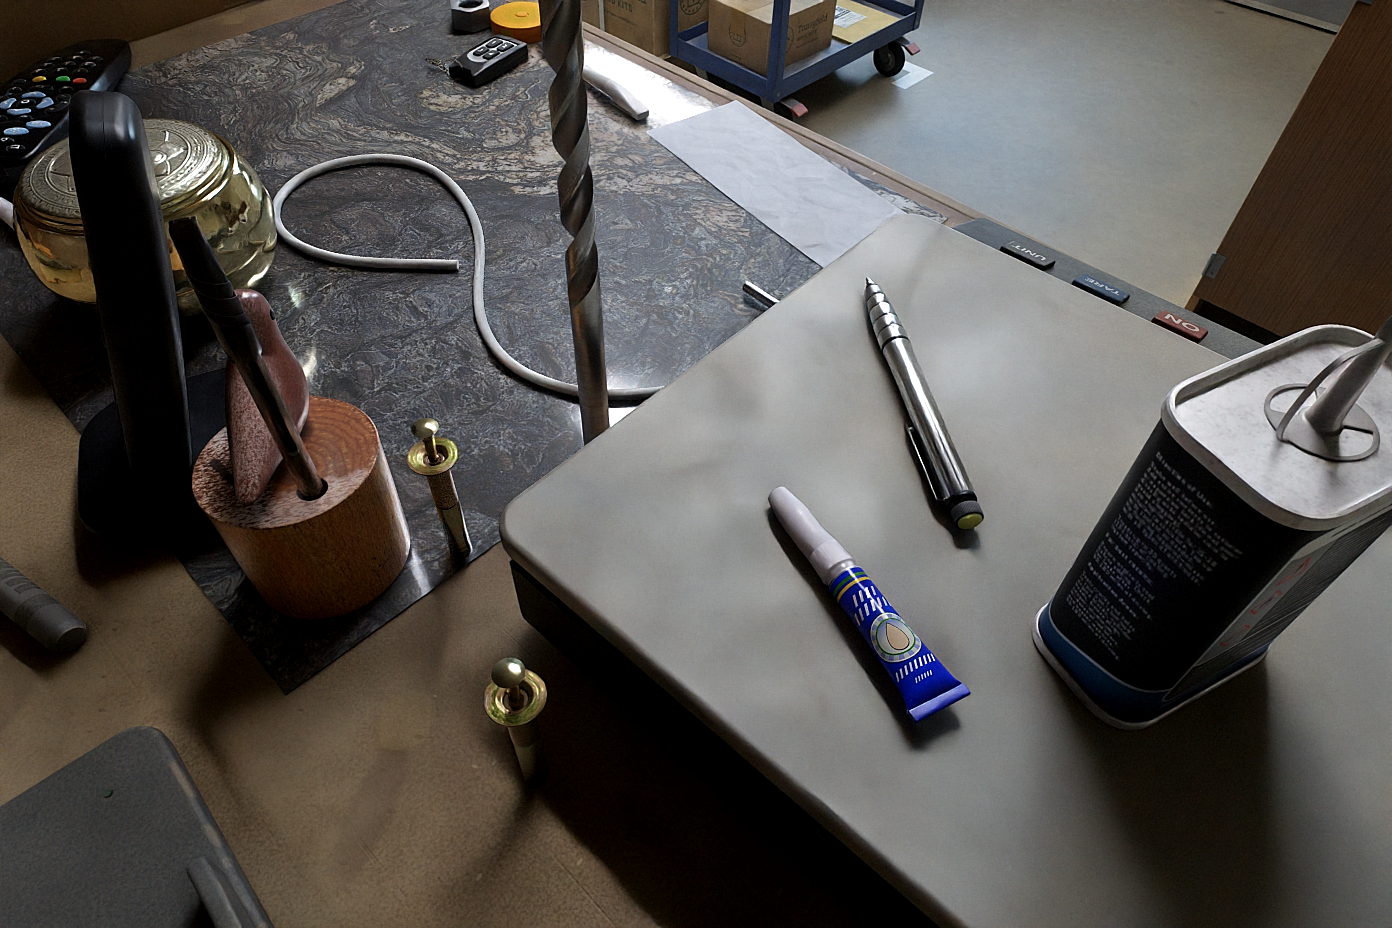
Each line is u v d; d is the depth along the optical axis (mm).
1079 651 276
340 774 325
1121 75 2599
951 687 275
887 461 347
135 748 317
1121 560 247
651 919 295
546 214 556
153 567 381
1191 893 246
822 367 381
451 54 695
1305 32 2818
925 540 323
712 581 309
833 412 364
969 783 265
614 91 639
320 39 707
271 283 506
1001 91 2520
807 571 313
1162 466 223
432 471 337
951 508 325
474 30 719
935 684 273
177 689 345
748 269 524
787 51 2247
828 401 368
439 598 374
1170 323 440
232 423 313
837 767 267
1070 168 2260
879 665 289
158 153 446
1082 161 2283
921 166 2251
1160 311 462
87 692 343
